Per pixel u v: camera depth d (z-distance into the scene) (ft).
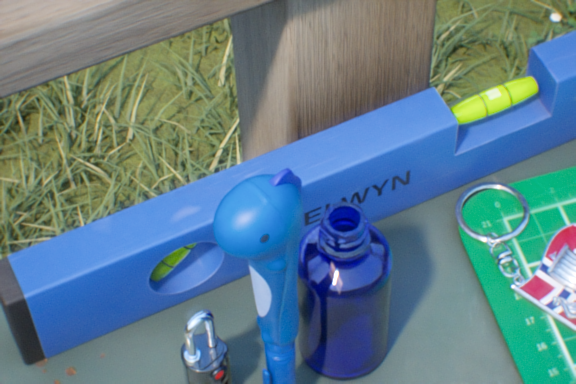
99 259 1.980
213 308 2.131
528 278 2.132
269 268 1.671
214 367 1.932
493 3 7.434
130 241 1.994
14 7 1.758
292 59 2.054
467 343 2.090
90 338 2.099
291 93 2.117
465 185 2.237
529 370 2.052
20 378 2.077
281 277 1.699
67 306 2.010
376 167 2.086
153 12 1.807
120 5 1.774
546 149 2.261
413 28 2.114
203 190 2.037
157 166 7.244
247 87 2.343
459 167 2.187
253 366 2.078
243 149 2.543
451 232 2.192
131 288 2.047
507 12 7.644
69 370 2.082
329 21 2.021
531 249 2.159
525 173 2.247
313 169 2.052
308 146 2.074
